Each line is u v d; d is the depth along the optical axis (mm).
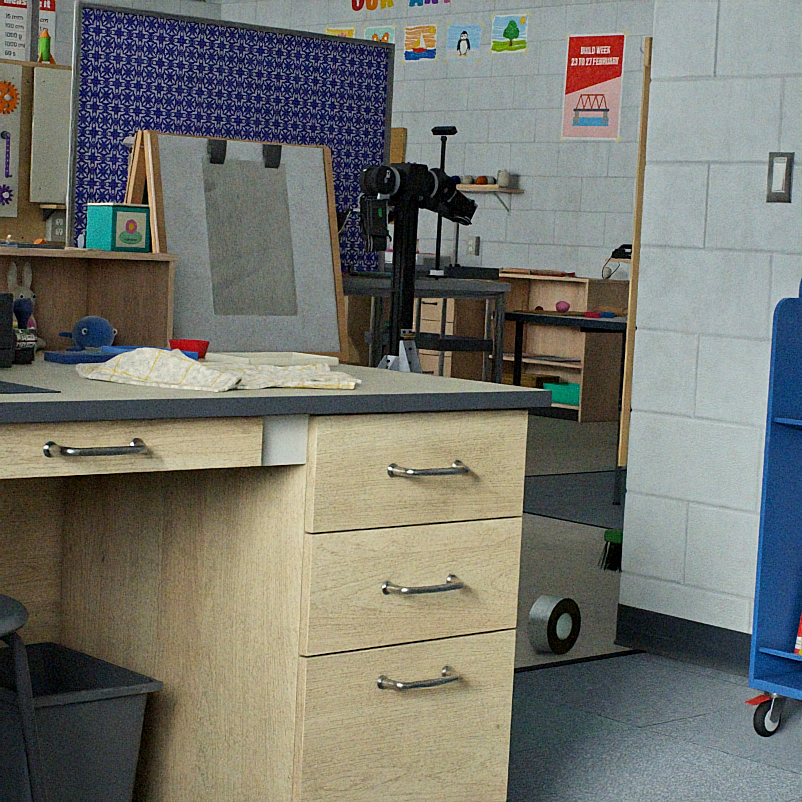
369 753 2787
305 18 13036
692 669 4495
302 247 5715
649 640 4659
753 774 3607
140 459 2472
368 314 11954
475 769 2937
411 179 6805
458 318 11159
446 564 2853
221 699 2839
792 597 3955
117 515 3036
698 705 4139
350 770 2766
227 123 7503
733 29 4435
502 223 11662
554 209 11336
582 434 10046
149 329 5095
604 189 11037
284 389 2697
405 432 2773
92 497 3089
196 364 2669
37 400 2346
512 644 2964
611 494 7641
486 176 11575
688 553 4567
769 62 4360
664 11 4588
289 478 2707
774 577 3907
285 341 5632
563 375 11264
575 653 4610
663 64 4594
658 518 4634
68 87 7728
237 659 2807
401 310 6867
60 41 12907
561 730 3867
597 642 4752
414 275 6896
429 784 2874
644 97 4700
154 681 2803
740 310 4437
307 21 13020
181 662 2913
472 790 2937
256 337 5563
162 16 7238
